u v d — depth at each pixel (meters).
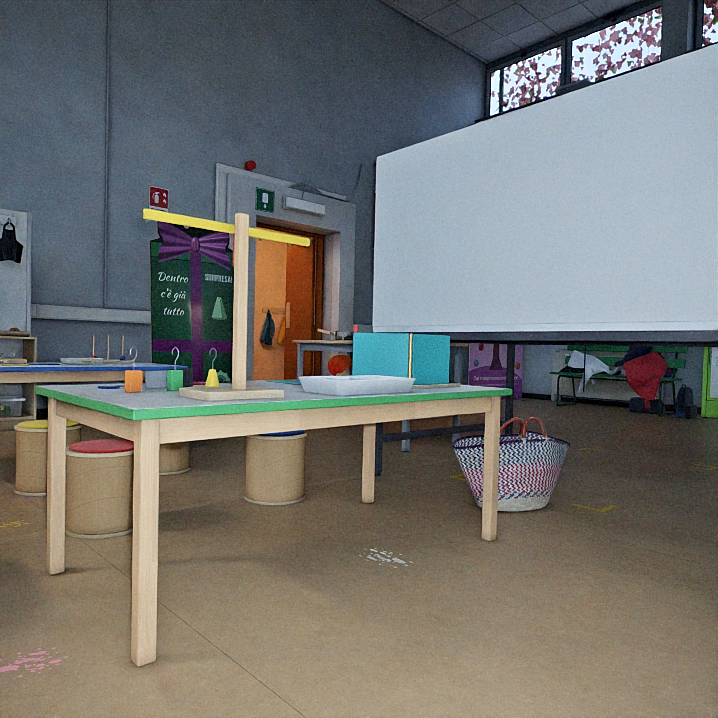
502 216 2.543
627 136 2.138
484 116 9.569
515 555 1.989
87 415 1.514
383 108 7.997
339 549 2.006
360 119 7.717
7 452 3.582
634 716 1.120
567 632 1.450
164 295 5.190
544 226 2.390
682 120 1.997
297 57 6.993
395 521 2.347
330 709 1.119
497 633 1.436
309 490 2.818
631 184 2.127
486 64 9.543
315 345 4.643
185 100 6.052
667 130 2.034
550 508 2.599
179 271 5.291
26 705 1.108
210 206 6.288
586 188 2.255
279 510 2.463
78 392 1.544
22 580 1.683
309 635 1.404
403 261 2.992
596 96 2.226
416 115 8.454
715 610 1.596
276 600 1.592
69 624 1.429
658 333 2.071
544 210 2.390
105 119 5.518
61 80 5.248
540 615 1.540
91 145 5.441
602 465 3.629
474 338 2.675
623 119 2.149
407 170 2.972
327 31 7.289
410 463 3.544
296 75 6.992
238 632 1.410
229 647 1.339
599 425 5.648
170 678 1.209
